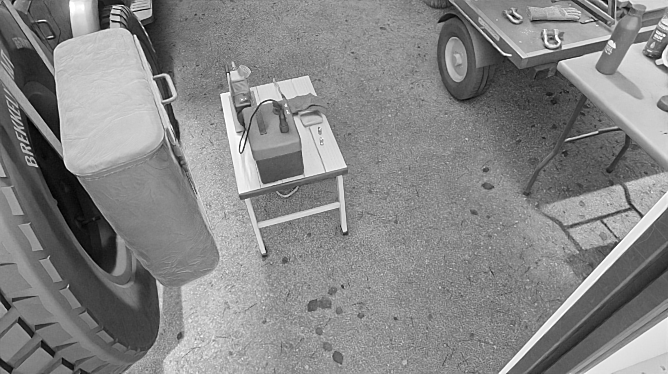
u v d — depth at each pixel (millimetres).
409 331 1760
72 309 627
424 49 3049
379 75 2882
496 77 2812
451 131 2504
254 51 3134
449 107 2641
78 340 654
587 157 2328
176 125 2647
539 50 1934
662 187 2175
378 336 1752
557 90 2698
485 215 2113
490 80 2420
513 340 1715
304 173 1708
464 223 2088
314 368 1683
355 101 2718
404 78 2848
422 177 2288
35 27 1381
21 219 569
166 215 801
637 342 699
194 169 2400
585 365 394
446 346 1714
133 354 797
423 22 3287
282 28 3323
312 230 2101
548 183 2224
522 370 490
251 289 1912
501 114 2579
